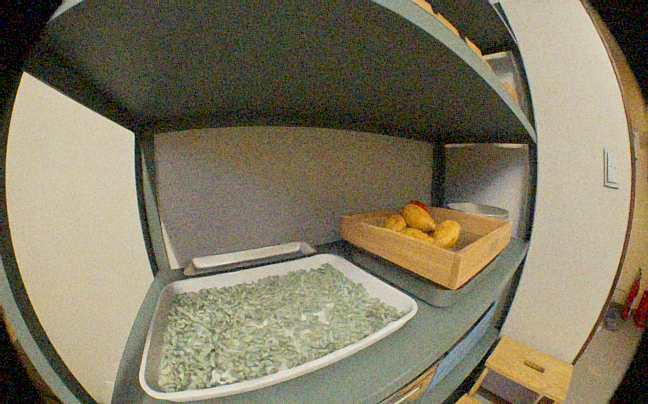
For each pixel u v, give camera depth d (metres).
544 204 0.461
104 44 0.067
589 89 0.179
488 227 0.422
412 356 0.202
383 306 0.292
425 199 0.833
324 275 0.404
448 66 0.206
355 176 0.646
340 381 0.178
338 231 0.650
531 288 0.505
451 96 0.315
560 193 0.397
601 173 0.228
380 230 0.371
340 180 0.623
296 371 0.165
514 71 0.436
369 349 0.224
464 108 0.368
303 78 0.284
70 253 0.262
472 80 0.228
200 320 0.251
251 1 0.102
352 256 0.486
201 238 0.465
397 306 0.291
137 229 0.378
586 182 0.293
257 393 0.157
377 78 0.282
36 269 0.162
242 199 0.501
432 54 0.186
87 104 0.116
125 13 0.051
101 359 0.298
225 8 0.103
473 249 0.250
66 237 0.253
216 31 0.133
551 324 0.394
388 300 0.308
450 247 0.360
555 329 0.371
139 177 0.350
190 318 0.259
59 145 0.202
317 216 0.607
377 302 0.305
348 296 0.325
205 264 0.439
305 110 0.469
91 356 0.274
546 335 0.402
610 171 0.186
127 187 0.351
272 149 0.514
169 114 0.333
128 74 0.140
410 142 0.740
